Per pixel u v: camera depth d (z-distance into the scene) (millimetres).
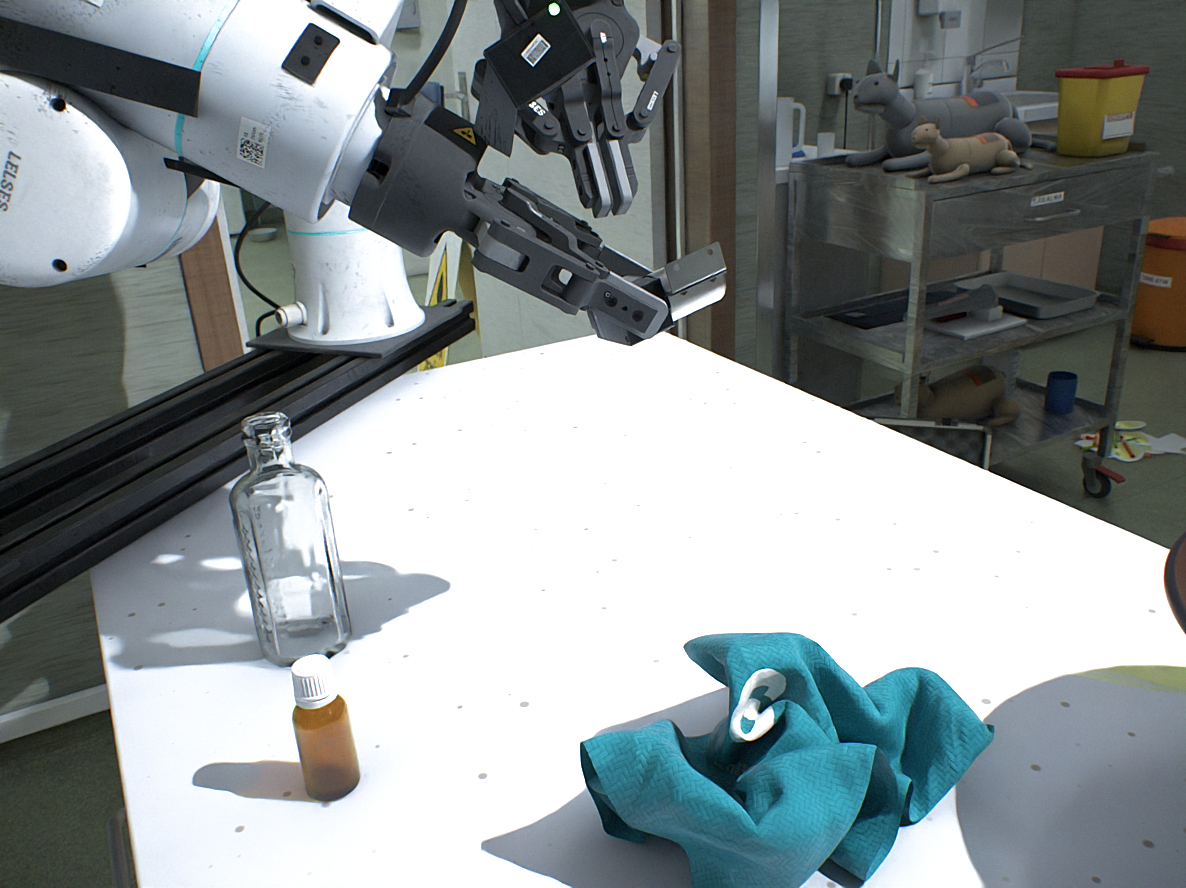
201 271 1697
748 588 691
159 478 820
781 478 849
